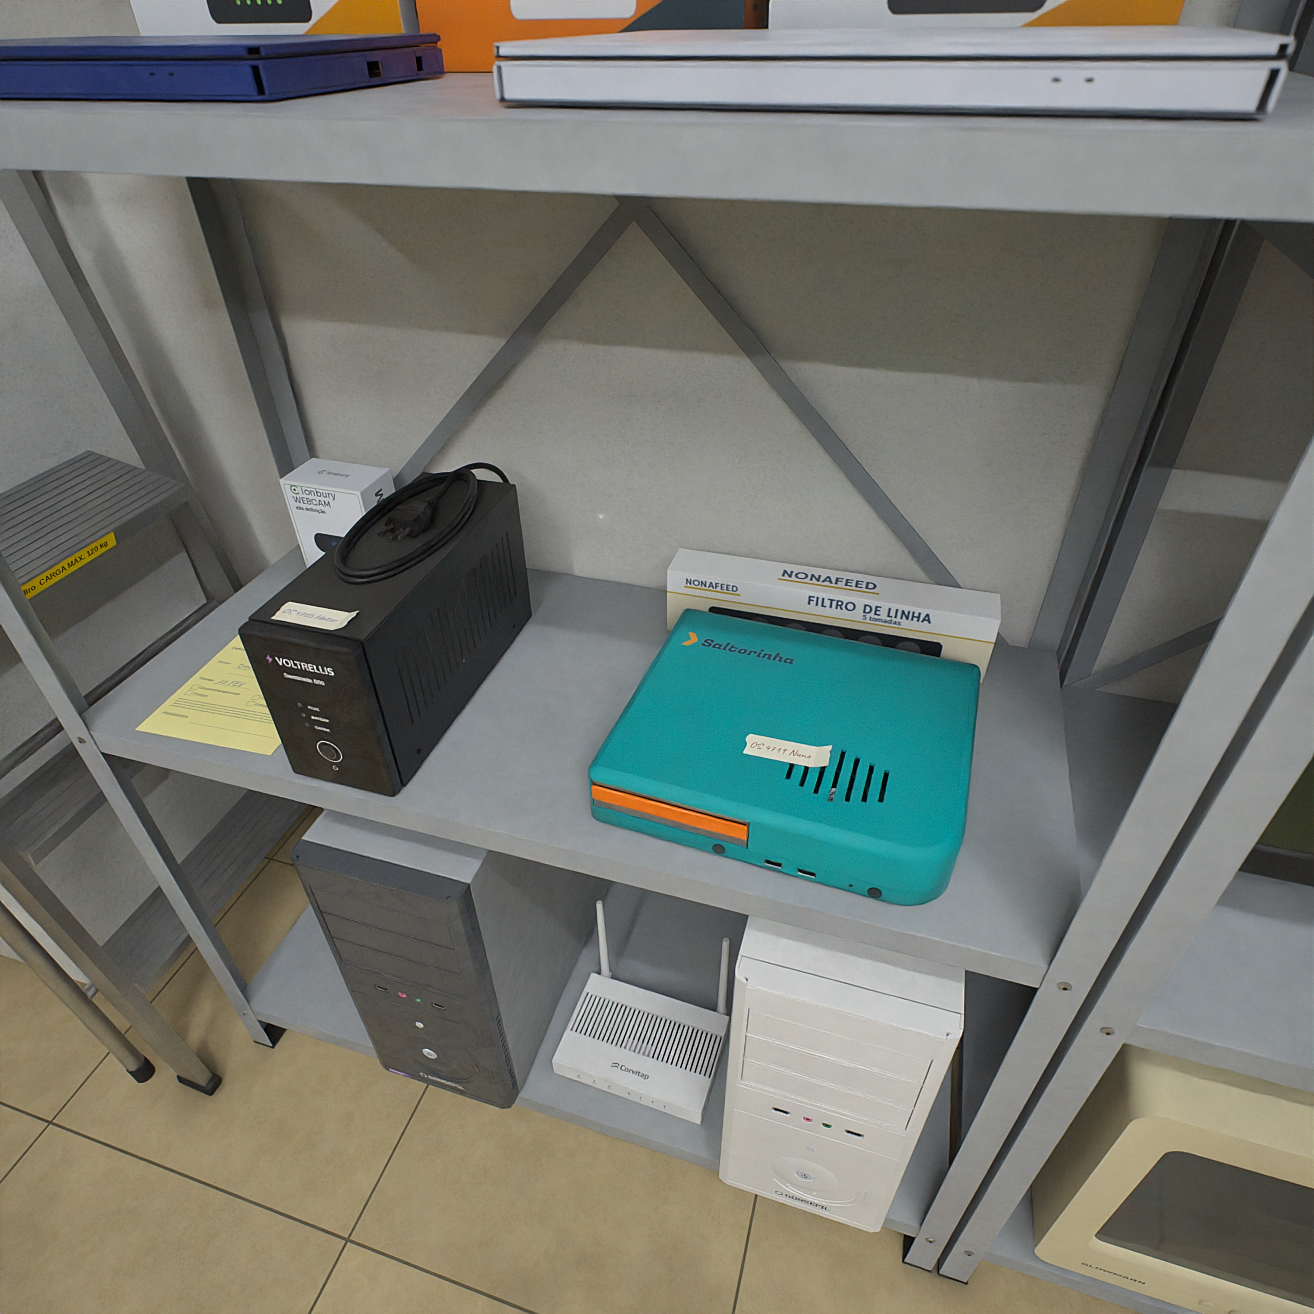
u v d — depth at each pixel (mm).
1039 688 832
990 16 526
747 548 946
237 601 975
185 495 1017
